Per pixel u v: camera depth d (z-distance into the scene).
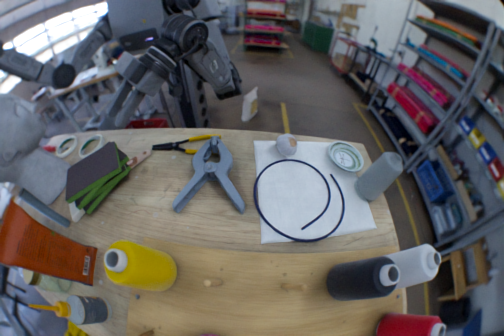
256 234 0.270
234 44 4.078
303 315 0.179
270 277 0.214
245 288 0.204
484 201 0.555
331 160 0.372
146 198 0.298
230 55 3.276
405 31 1.287
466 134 0.648
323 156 0.378
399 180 1.348
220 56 0.332
